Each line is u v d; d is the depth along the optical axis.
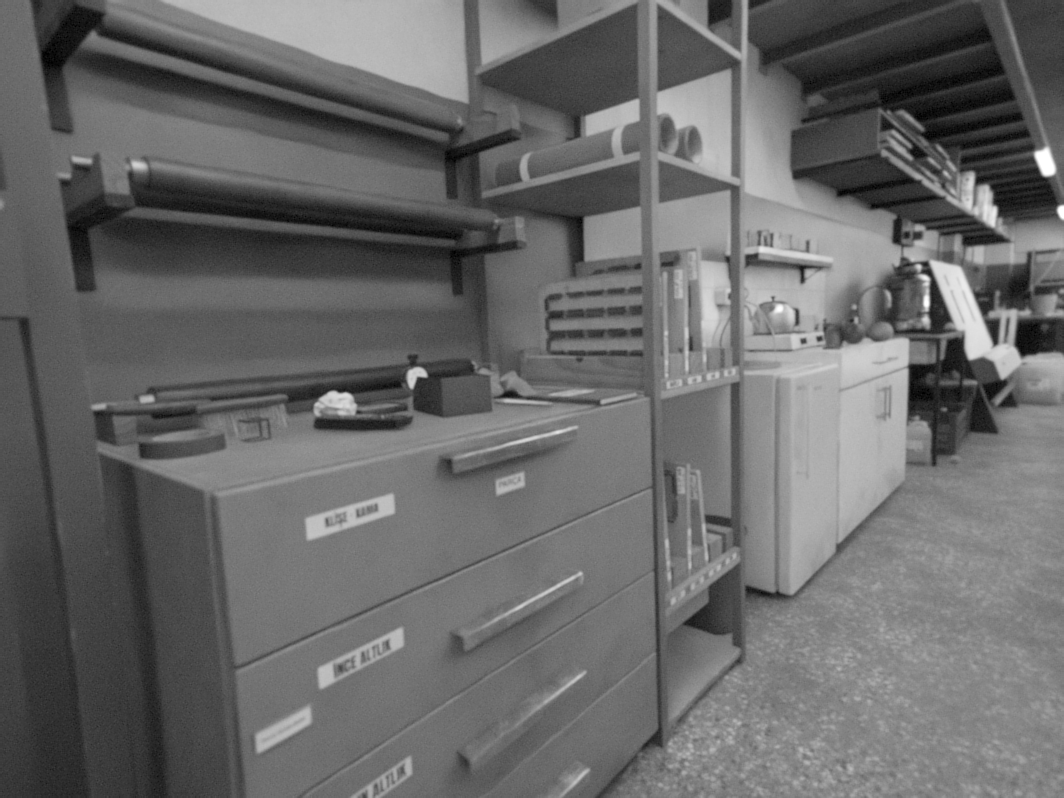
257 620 0.728
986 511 3.161
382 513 0.850
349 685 0.826
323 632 0.795
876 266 5.039
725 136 2.887
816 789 1.376
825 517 2.454
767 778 1.411
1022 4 2.820
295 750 0.774
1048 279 8.912
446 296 1.674
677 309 1.557
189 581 0.760
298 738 0.776
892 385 3.225
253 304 1.288
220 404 1.033
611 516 1.278
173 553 0.788
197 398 1.109
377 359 1.519
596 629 1.257
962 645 1.933
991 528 2.921
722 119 2.855
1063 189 7.558
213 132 1.217
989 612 2.133
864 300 4.830
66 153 1.050
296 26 1.332
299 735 0.777
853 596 2.276
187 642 0.791
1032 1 2.800
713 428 2.323
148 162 0.951
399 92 1.531
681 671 1.748
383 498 0.850
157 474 0.793
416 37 1.562
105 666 0.813
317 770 0.798
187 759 0.842
